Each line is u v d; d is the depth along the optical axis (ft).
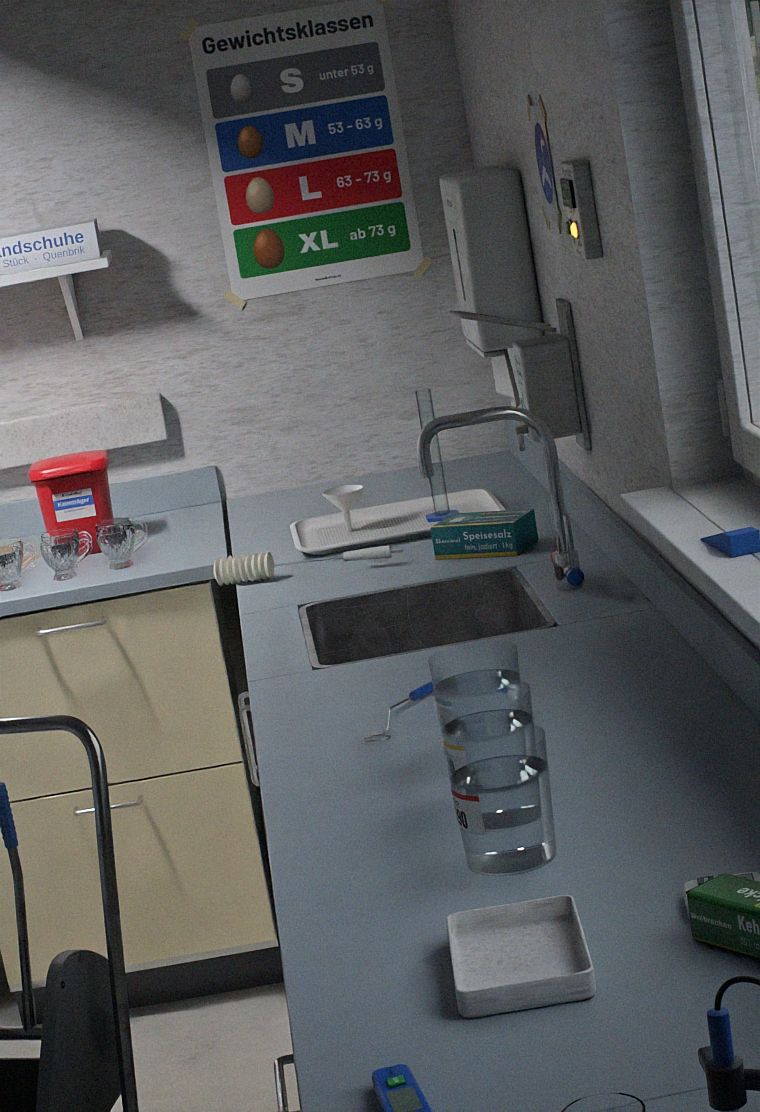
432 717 9.798
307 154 15.355
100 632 13.796
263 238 15.448
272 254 15.477
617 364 11.221
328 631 12.319
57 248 14.659
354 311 15.621
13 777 13.938
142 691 13.897
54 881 14.104
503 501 14.150
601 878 7.601
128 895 14.166
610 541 12.045
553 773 8.781
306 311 15.591
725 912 6.757
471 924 7.262
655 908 7.259
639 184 10.029
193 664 13.890
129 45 15.101
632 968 6.819
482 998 6.627
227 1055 13.613
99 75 15.125
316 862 8.224
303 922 7.653
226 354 15.604
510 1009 6.639
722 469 10.338
